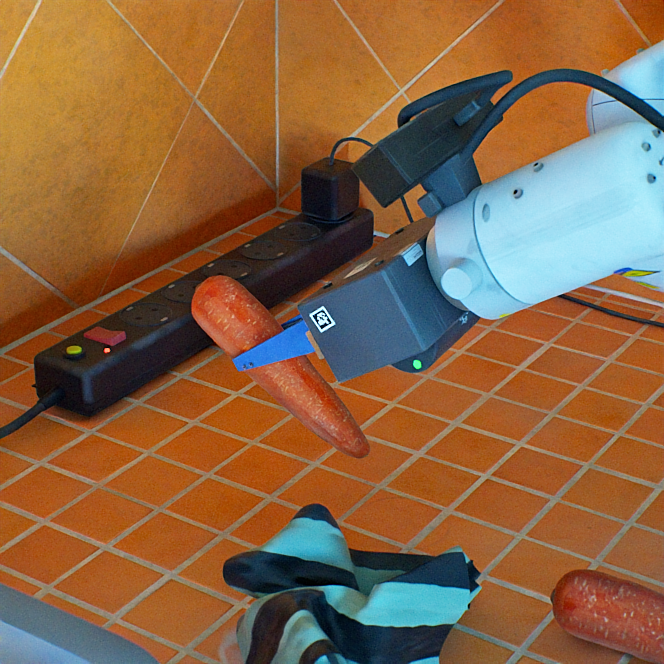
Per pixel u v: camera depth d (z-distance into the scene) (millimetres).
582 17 1211
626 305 1266
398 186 797
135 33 1216
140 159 1261
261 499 980
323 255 1291
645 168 765
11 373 1139
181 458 1026
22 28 1104
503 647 841
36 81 1131
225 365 1155
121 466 1016
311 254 1273
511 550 929
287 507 971
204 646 839
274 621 783
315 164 1319
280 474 1009
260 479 1002
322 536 832
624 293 1281
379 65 1336
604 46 1209
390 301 826
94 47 1177
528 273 810
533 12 1233
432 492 990
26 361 1158
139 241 1288
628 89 838
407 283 834
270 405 1098
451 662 828
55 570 904
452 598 795
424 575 794
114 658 630
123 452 1033
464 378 1139
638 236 769
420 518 961
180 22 1261
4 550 924
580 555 926
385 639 783
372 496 984
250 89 1373
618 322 1233
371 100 1355
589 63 1222
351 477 1007
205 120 1326
